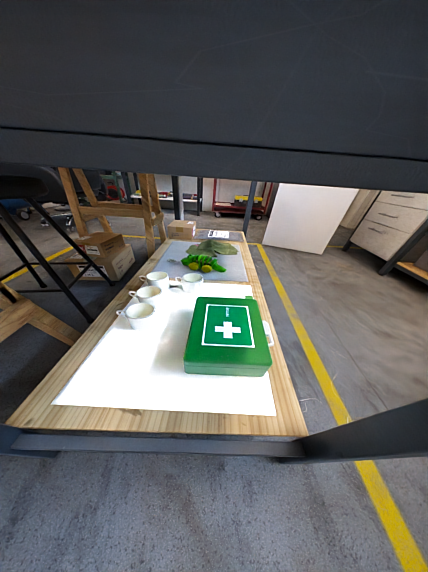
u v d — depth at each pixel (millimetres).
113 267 1063
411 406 179
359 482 439
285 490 420
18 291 691
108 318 593
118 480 417
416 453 173
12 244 785
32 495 391
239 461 458
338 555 351
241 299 599
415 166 66
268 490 418
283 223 1717
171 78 52
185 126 59
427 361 758
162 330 563
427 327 943
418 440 170
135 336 537
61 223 2115
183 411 378
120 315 550
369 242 1557
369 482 440
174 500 397
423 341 855
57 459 440
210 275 882
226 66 50
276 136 61
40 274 1146
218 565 335
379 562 348
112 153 65
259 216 2902
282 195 1572
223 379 441
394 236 1342
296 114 57
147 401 389
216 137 61
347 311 1017
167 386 419
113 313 615
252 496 409
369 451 218
